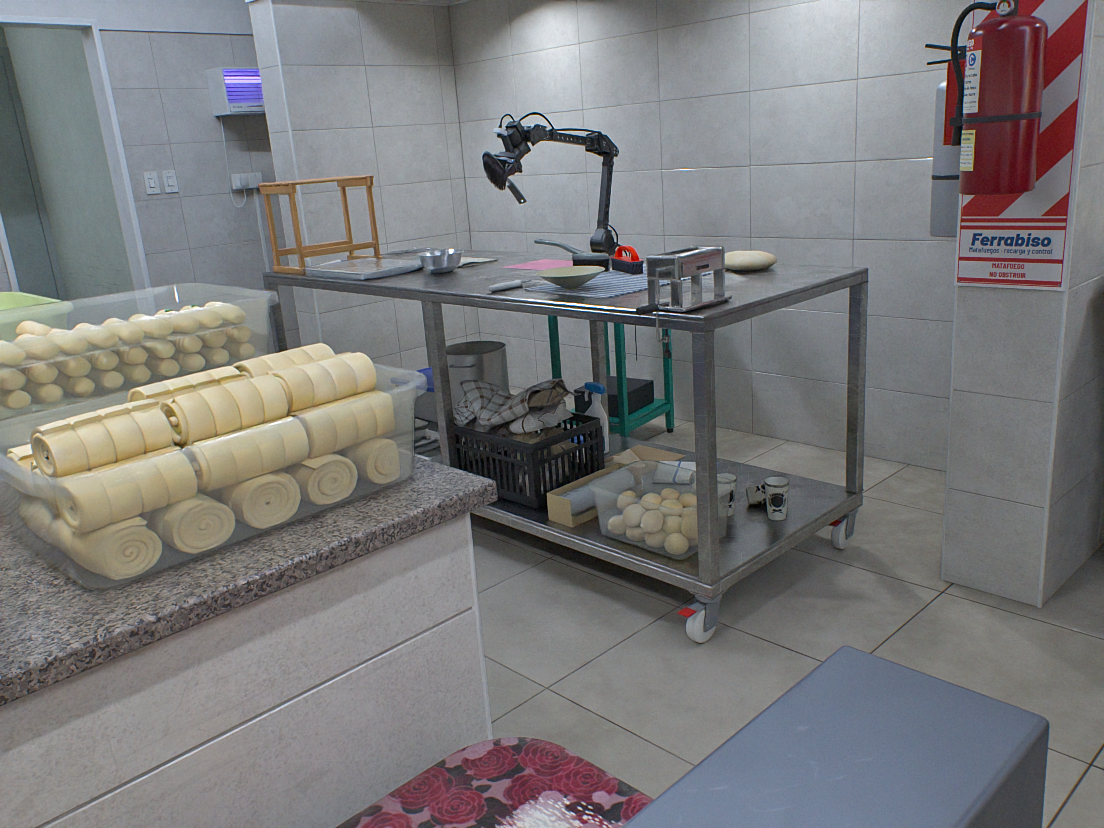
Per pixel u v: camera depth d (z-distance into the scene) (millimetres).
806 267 2775
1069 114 2148
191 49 5073
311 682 802
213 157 5242
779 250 3724
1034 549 2453
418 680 887
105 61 4774
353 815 857
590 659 2390
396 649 862
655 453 3341
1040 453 2381
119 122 4875
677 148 3957
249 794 776
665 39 3867
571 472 2993
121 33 4820
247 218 5433
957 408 2505
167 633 683
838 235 3528
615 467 3011
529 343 4948
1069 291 2257
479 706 950
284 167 4372
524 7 4385
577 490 2842
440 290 2876
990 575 2556
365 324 4696
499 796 815
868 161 3375
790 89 3523
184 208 5172
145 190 5014
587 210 4414
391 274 3321
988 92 2081
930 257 3299
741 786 364
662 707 2169
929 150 3212
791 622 2495
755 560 2496
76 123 5253
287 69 4207
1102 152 2262
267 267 5553
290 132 4262
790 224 3661
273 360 917
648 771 1957
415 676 883
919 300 3366
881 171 3349
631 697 2216
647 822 349
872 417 3613
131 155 4939
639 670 2325
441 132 4844
